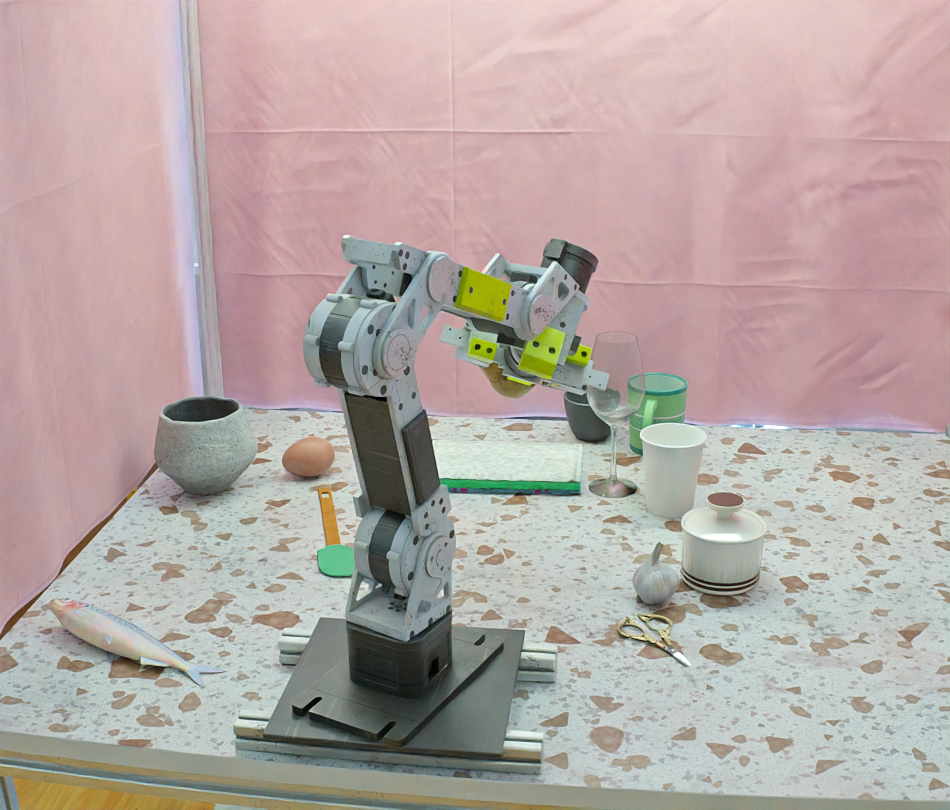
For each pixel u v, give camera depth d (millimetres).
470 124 1901
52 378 1539
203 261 2014
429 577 1188
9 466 1420
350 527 1671
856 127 1813
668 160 1872
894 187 1843
